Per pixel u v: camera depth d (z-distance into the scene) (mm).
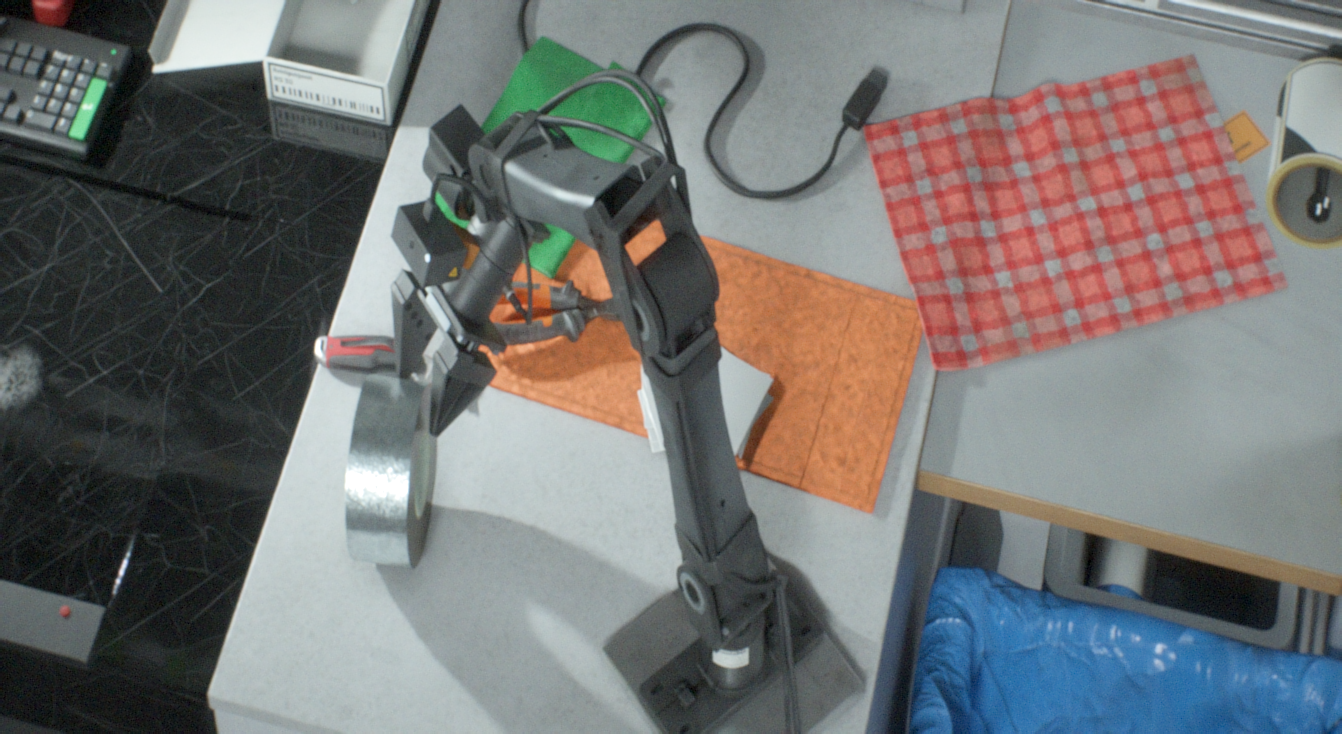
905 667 3439
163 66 3455
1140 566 3783
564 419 3193
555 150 2870
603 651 3018
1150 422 3200
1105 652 3361
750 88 3443
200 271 3320
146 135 3409
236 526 3122
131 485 3166
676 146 3397
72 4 3502
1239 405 3212
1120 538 3148
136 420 3211
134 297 3301
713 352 2797
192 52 3451
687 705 2962
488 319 3047
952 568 3397
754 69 3458
